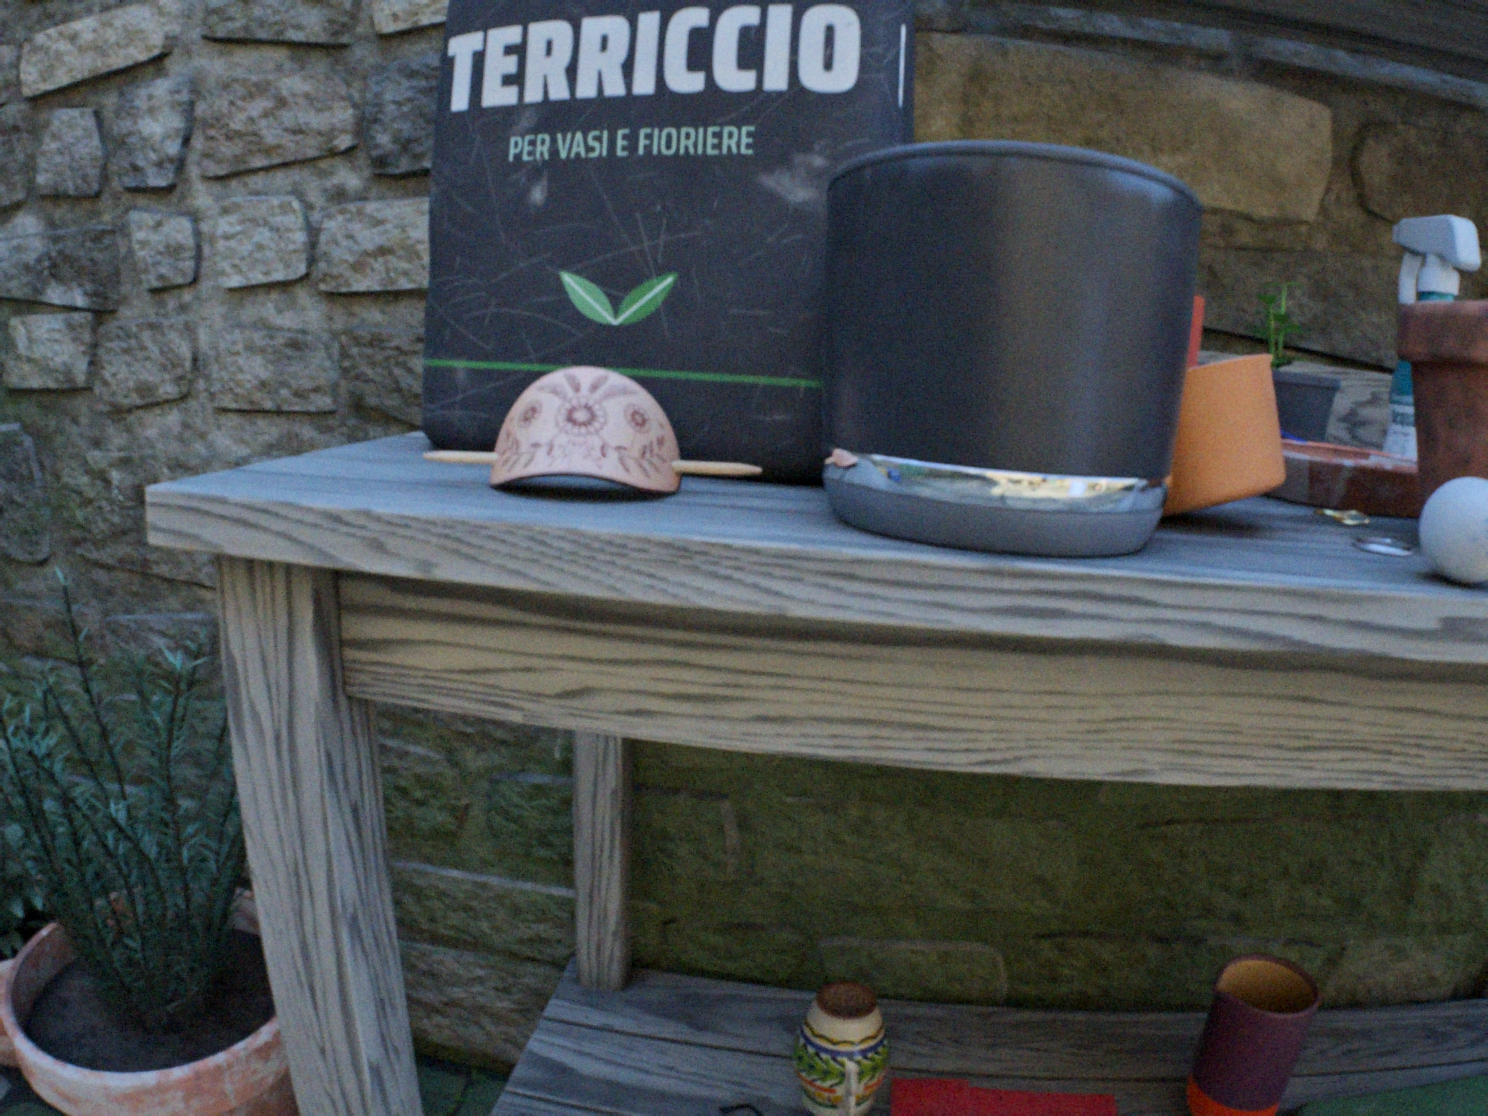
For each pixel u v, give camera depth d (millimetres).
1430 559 285
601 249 414
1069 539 288
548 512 321
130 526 994
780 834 940
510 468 351
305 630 344
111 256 939
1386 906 868
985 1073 816
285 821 363
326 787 358
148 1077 631
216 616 1003
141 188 917
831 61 375
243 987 833
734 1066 821
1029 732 331
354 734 380
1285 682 314
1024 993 933
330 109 871
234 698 355
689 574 299
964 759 336
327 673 357
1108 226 265
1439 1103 664
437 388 457
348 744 375
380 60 863
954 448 287
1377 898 867
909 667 333
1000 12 777
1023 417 278
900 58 388
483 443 450
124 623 1020
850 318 308
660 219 405
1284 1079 668
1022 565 284
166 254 922
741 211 395
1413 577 290
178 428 968
